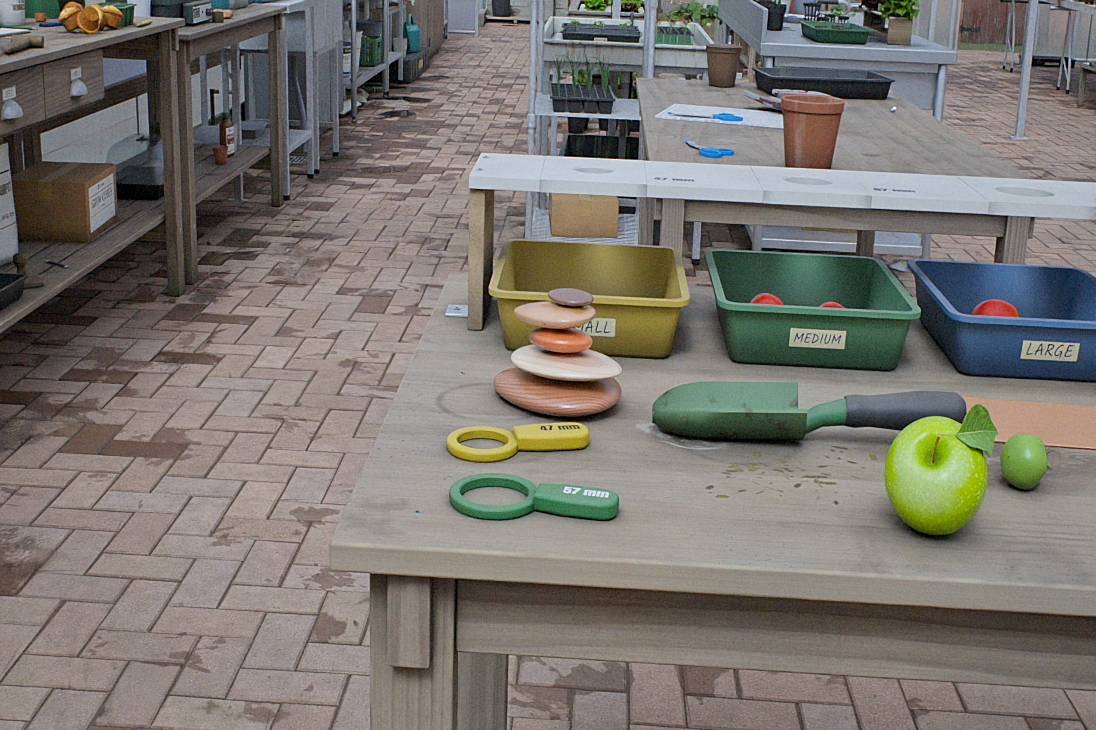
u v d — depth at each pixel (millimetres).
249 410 3980
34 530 3179
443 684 1077
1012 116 10970
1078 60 15465
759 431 1231
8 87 3519
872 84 3917
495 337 1528
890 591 1012
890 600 1013
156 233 5030
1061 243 6567
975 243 6480
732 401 1286
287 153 6717
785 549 1043
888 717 2574
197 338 4609
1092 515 1127
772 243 5124
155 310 4902
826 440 1266
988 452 1063
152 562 3049
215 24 5394
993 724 2565
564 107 5096
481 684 1849
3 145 4264
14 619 2787
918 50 4907
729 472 1183
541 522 1071
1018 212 1484
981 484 1046
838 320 1444
